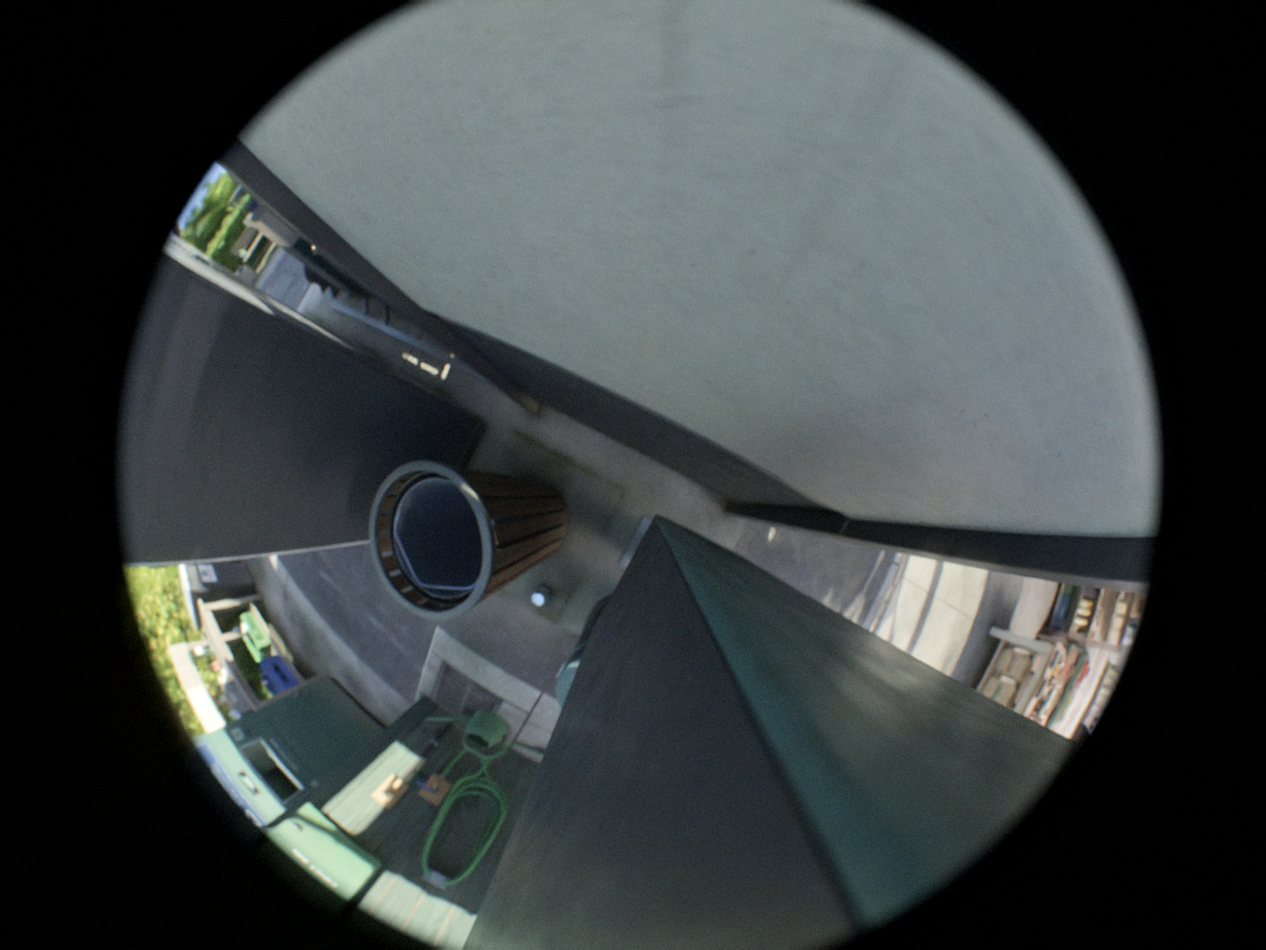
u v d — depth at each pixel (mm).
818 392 228
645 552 571
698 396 380
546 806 153
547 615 1437
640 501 1474
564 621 1434
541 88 66
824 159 65
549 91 68
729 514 1454
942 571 1404
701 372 312
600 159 109
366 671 1402
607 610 682
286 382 414
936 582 1400
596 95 69
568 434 1502
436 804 697
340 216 212
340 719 1085
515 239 209
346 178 131
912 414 173
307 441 540
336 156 93
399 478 699
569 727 283
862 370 171
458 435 1270
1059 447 73
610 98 70
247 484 365
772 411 310
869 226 82
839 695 69
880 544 420
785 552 1445
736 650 96
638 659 206
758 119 61
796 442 350
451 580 865
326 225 237
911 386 151
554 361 542
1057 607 1164
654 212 137
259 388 340
